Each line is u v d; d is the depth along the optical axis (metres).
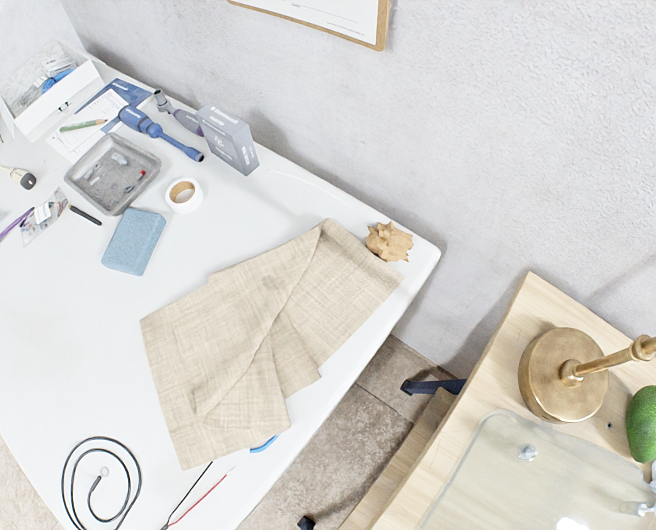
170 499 0.340
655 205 0.257
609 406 0.314
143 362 0.414
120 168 0.555
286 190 0.523
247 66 0.496
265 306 0.427
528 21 0.225
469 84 0.308
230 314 0.433
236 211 0.510
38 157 0.592
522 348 0.351
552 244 0.390
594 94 0.233
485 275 0.531
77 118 0.618
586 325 0.357
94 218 0.507
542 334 0.357
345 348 0.419
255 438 0.370
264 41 0.431
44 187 0.554
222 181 0.536
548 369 0.314
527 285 0.383
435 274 0.629
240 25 0.430
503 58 0.265
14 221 0.510
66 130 0.600
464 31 0.268
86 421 0.378
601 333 0.352
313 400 0.393
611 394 0.320
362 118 0.441
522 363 0.335
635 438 0.269
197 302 0.443
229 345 0.416
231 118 0.475
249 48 0.460
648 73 0.187
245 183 0.532
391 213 0.571
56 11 0.706
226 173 0.542
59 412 0.381
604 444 0.296
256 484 0.351
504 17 0.235
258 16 0.398
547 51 0.234
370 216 0.499
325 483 0.962
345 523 0.640
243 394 0.394
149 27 0.563
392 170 0.486
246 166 0.522
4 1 0.550
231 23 0.437
